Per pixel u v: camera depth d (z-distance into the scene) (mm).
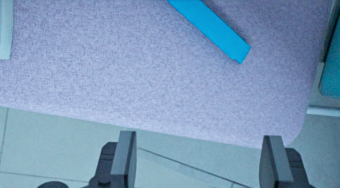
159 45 406
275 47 443
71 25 379
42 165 1312
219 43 414
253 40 434
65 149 1324
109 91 399
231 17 423
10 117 1260
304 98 464
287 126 464
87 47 387
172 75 415
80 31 382
